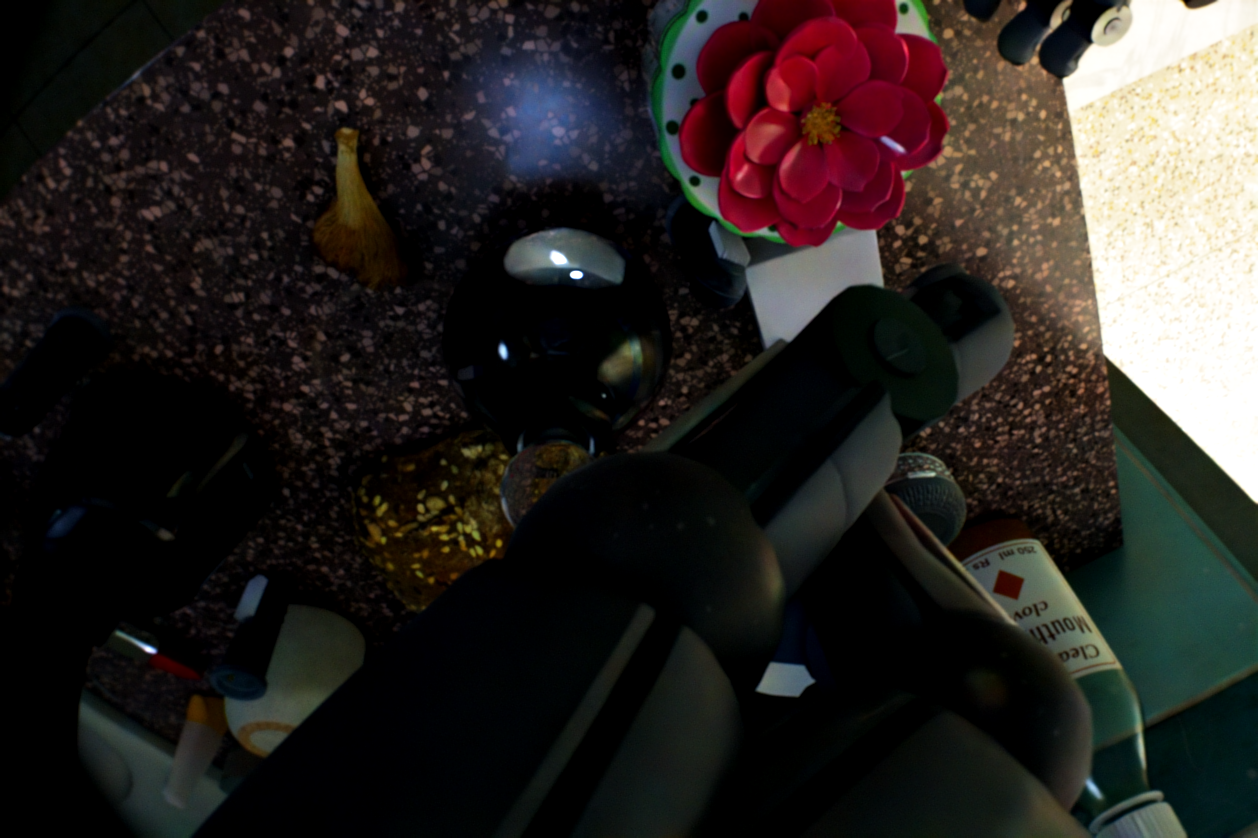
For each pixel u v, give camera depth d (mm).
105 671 320
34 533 198
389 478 263
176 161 198
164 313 223
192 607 303
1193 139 1186
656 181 232
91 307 216
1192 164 1216
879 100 163
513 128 214
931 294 72
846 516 51
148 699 338
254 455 253
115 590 218
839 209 176
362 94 199
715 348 274
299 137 202
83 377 229
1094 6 165
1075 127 1133
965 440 331
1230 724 316
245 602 280
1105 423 344
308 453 267
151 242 209
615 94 214
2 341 214
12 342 215
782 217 170
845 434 50
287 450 264
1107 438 351
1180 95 1132
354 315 238
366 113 203
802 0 150
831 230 184
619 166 227
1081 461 357
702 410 54
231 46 184
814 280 241
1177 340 1463
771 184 171
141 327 224
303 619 305
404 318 243
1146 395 494
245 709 271
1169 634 363
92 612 203
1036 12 183
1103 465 363
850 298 60
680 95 170
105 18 775
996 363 71
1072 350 311
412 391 260
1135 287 1355
